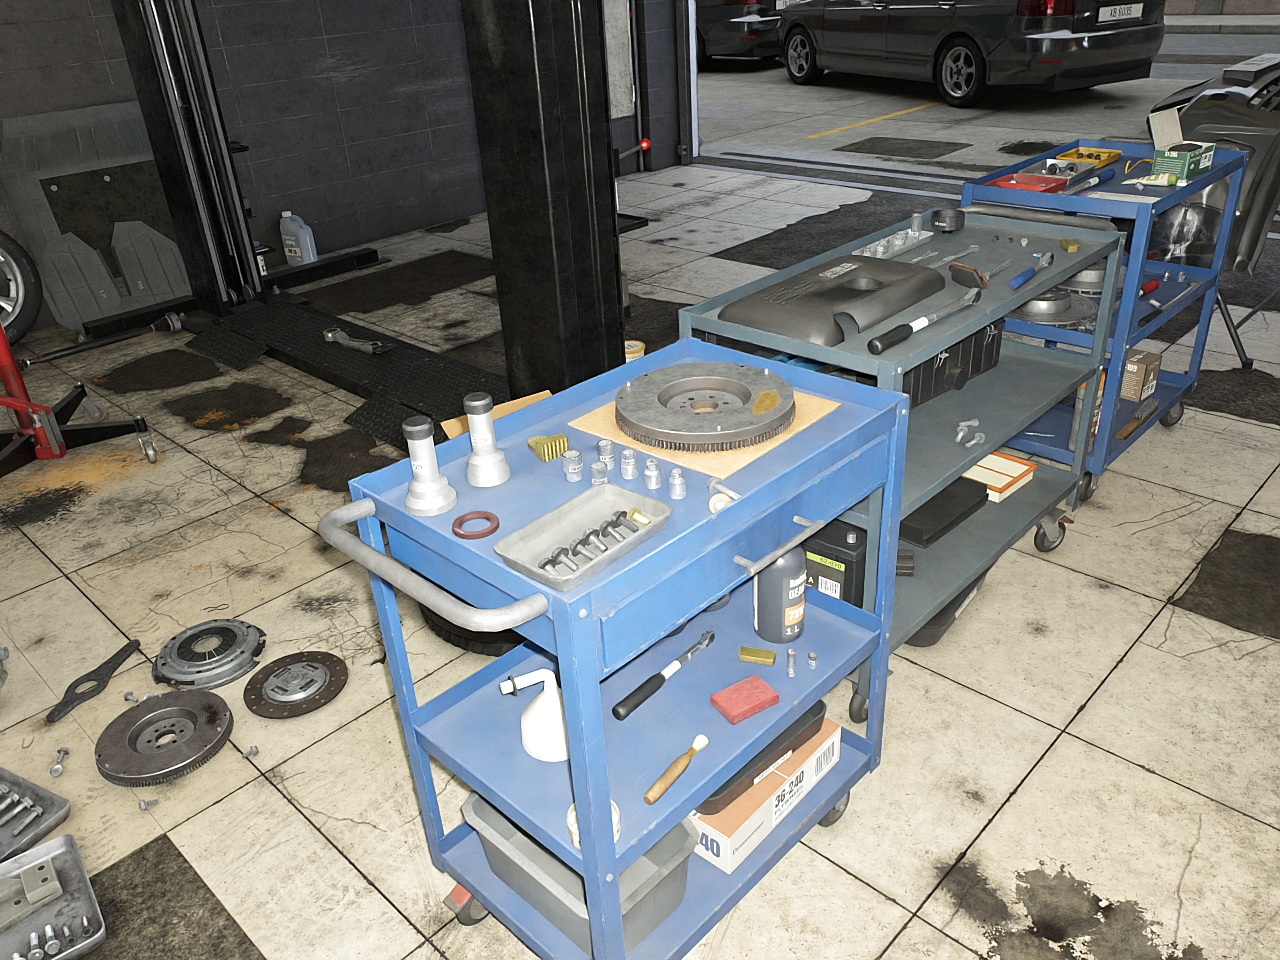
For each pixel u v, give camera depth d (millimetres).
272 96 5431
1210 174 2687
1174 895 1716
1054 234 2384
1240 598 2454
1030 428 3041
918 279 2038
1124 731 2069
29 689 2402
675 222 6126
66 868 1902
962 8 9060
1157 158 2818
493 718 1593
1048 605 2467
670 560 1181
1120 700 2152
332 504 3146
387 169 6062
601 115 2882
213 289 4802
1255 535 2698
